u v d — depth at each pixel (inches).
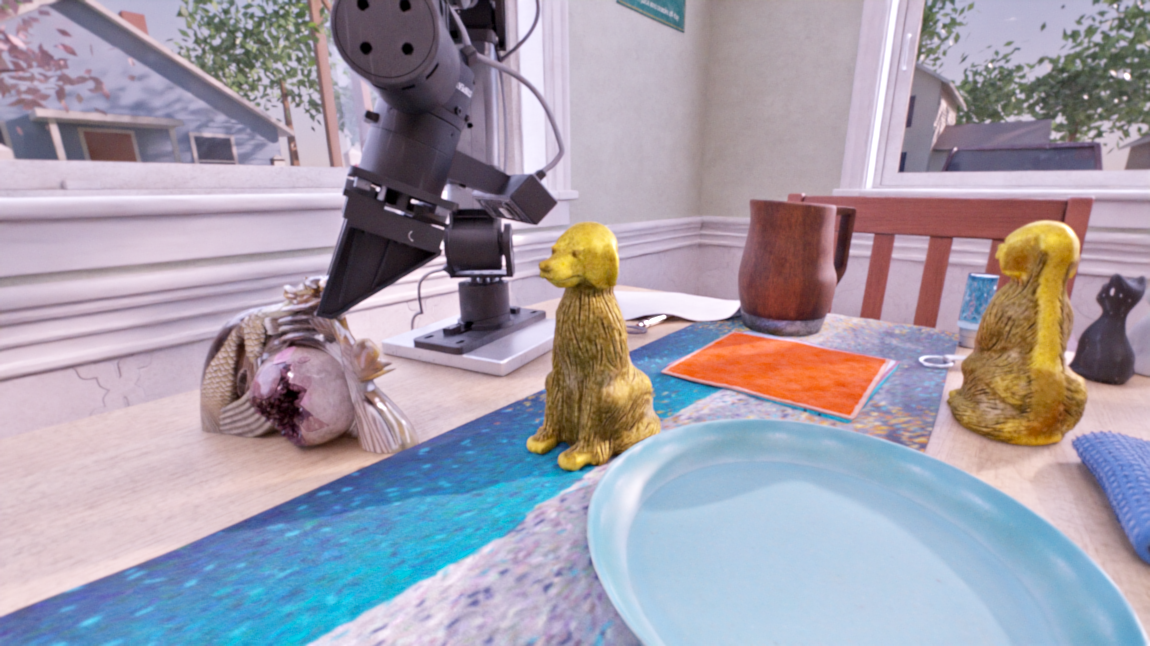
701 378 20.67
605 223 63.28
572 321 14.07
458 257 23.13
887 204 45.28
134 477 14.29
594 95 57.61
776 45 69.82
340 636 9.11
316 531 11.87
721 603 9.49
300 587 10.23
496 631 9.21
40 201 25.20
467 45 14.83
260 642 9.00
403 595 10.02
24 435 16.68
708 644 8.66
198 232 30.87
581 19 53.95
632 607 9.22
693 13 70.69
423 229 14.17
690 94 73.76
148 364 30.49
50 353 27.07
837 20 64.74
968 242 61.08
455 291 47.12
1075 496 13.40
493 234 23.02
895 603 9.48
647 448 13.52
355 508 12.72
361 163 14.34
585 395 14.65
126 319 29.21
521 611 9.65
